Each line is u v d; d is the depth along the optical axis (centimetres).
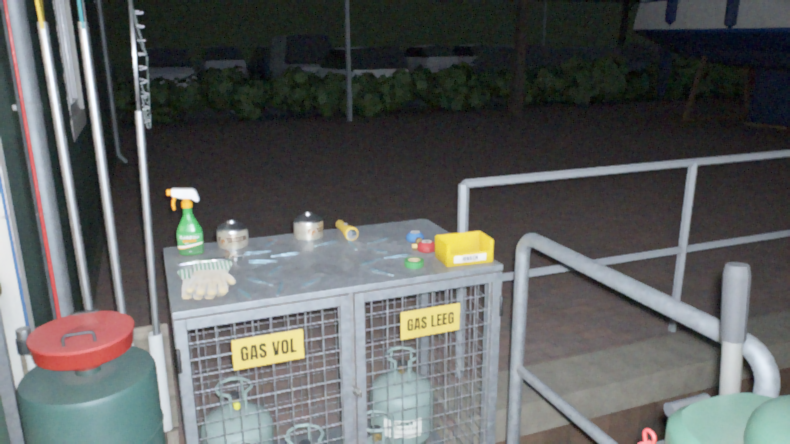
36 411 173.8
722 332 94.8
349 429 197.3
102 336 182.8
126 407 181.1
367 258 208.9
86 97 536.5
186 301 175.2
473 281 199.8
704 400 89.5
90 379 185.6
